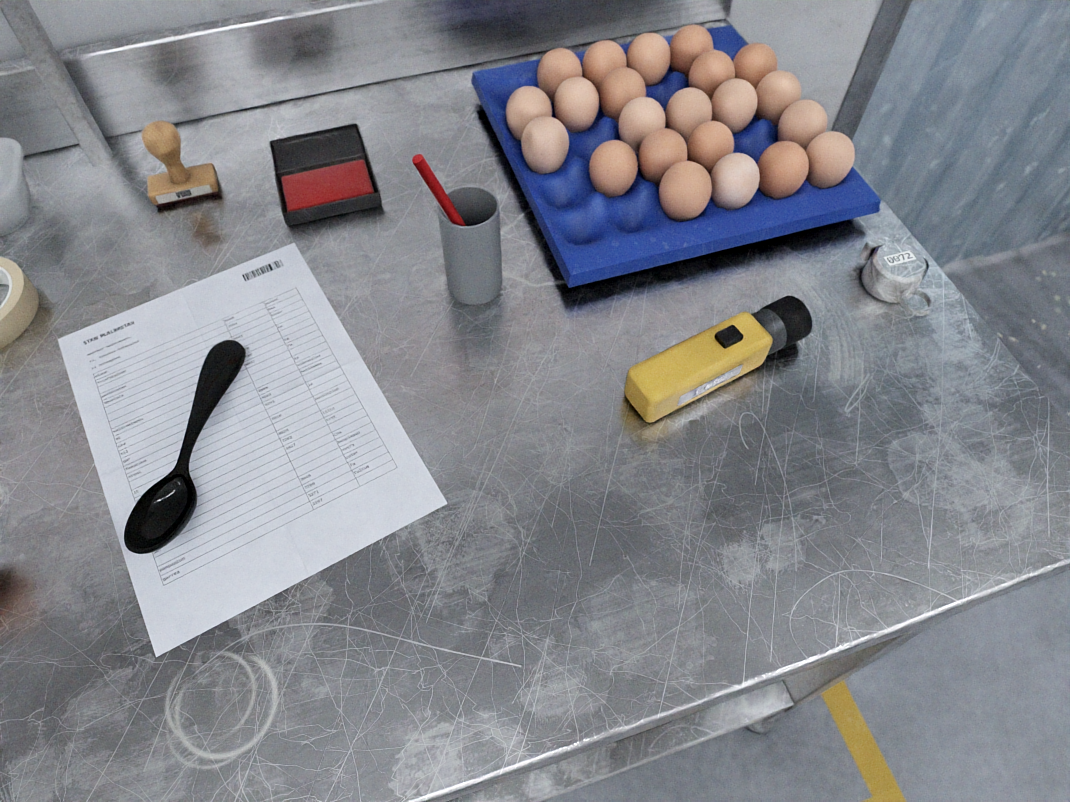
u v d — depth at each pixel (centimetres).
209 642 46.5
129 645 46.3
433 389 57.0
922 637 133.1
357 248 65.1
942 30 241.8
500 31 77.8
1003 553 49.7
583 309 61.3
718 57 70.1
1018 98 221.7
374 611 47.6
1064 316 174.4
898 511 51.4
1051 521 50.9
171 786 41.9
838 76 110.9
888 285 60.2
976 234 189.3
